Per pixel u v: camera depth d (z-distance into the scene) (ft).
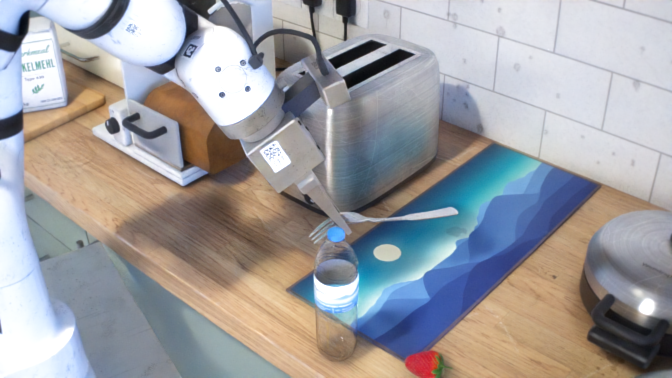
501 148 4.269
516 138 4.254
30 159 4.284
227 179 4.072
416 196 3.913
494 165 4.123
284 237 3.647
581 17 3.663
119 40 2.294
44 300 2.781
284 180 2.743
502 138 4.322
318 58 2.616
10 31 2.199
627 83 3.642
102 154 4.312
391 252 3.519
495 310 3.201
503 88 4.171
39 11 2.218
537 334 3.075
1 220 2.487
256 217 3.784
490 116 4.315
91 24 2.248
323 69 2.627
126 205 3.886
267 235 3.662
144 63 2.383
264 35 2.705
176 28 2.348
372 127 3.570
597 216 3.741
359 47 3.960
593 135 3.902
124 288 3.468
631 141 3.760
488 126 4.355
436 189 3.940
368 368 2.946
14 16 2.194
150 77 4.083
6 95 2.704
